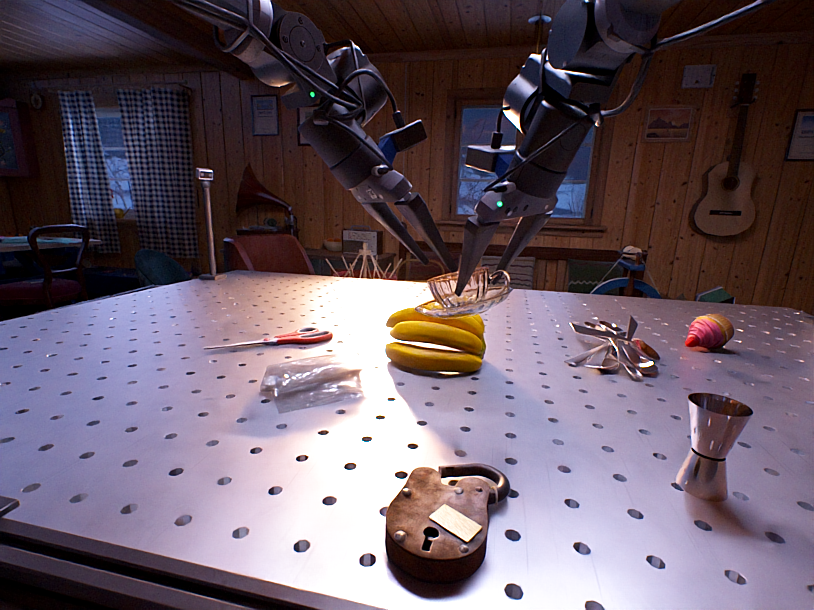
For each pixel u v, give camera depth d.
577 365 0.682
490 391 0.574
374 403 0.528
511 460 0.422
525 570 0.289
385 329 0.849
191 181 3.626
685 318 1.018
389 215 0.554
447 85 3.041
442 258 0.510
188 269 3.917
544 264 3.106
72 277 3.760
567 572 0.289
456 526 0.298
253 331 0.809
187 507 0.339
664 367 0.685
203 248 3.828
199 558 0.291
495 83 2.965
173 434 0.447
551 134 0.408
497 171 0.481
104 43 3.059
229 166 3.582
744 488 0.384
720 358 0.737
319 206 3.478
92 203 3.787
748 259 2.855
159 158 3.537
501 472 0.372
